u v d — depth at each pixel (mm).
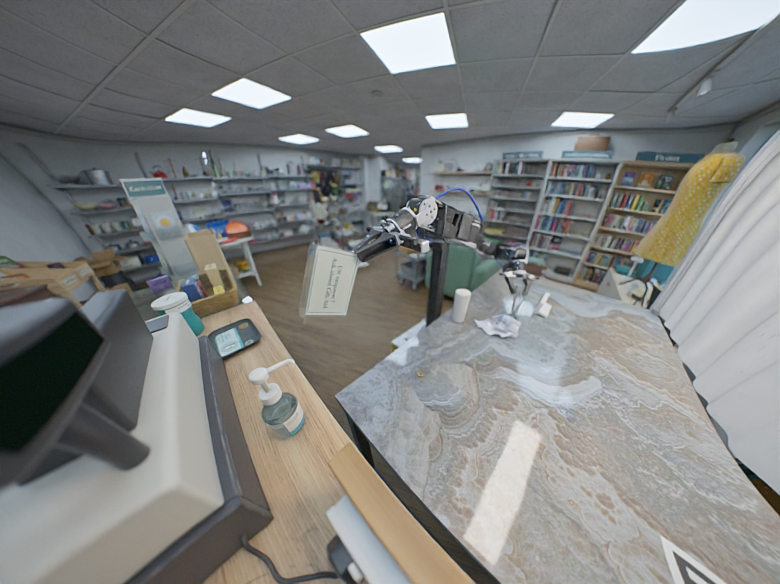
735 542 244
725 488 293
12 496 113
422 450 403
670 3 715
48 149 1951
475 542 272
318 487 265
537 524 285
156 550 129
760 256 447
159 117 1852
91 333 134
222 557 175
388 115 2484
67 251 2031
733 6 730
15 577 90
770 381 336
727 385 414
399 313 2265
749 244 493
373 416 468
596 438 403
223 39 964
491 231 3692
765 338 369
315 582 179
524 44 1063
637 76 1163
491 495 329
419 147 4458
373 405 494
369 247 371
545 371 586
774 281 401
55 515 106
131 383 178
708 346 515
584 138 2370
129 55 983
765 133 1339
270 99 1840
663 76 1118
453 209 469
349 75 1518
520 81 1504
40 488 116
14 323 94
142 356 222
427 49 1190
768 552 239
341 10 863
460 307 767
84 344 123
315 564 192
